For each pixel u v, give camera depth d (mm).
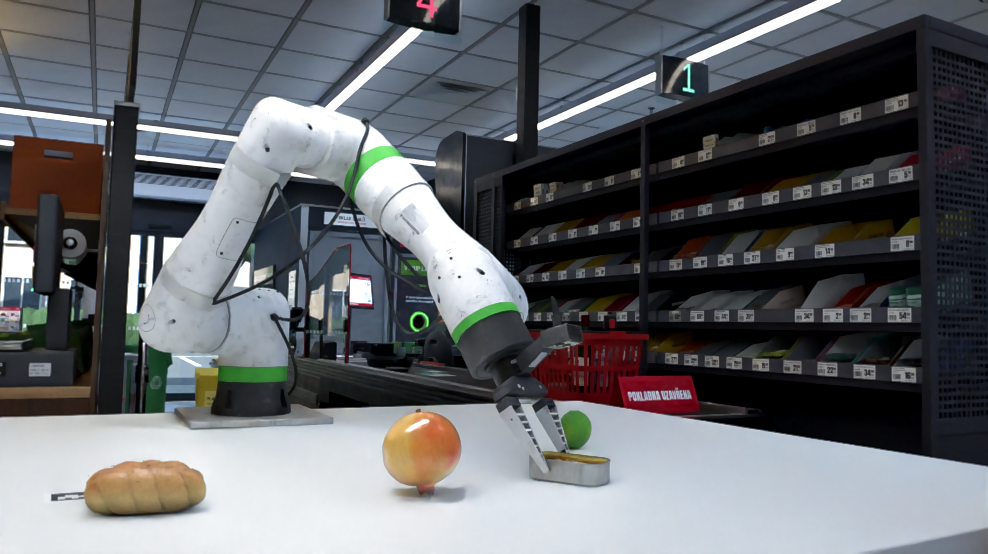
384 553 657
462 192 4517
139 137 8245
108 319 2088
